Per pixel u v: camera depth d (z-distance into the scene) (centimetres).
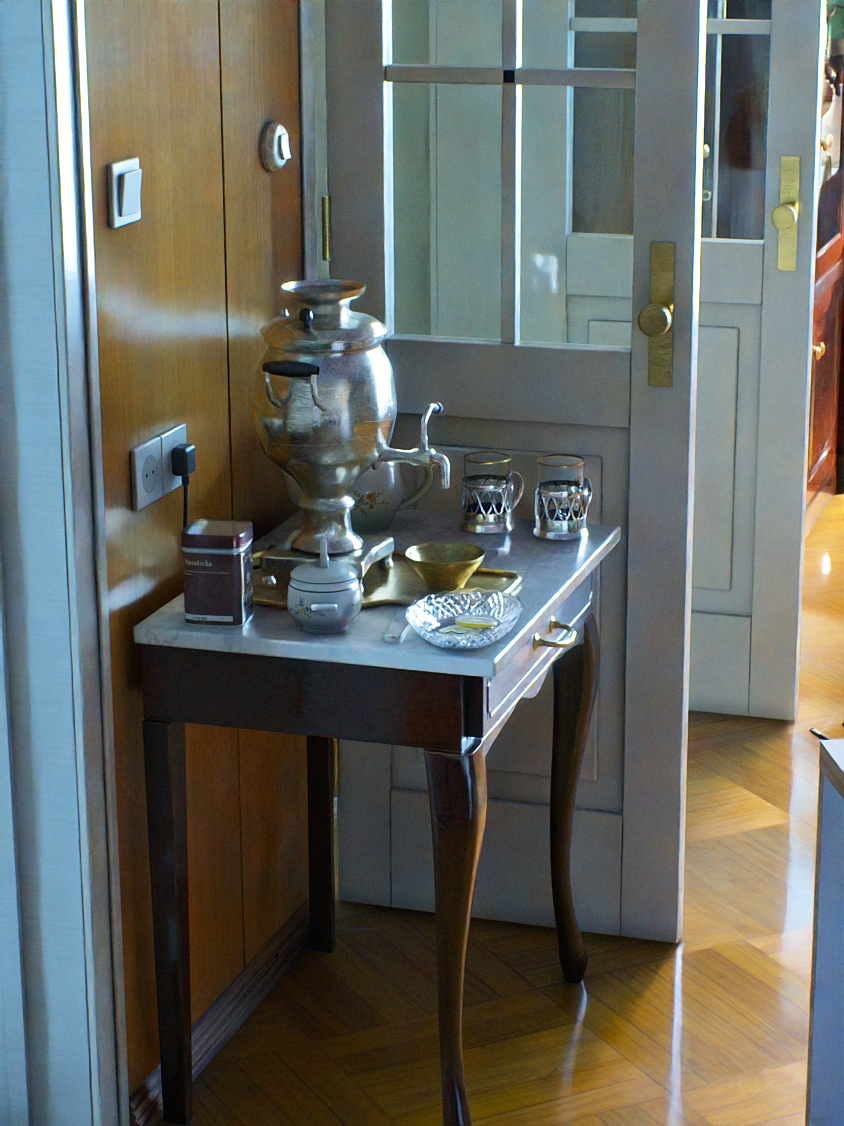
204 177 345.5
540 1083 361.3
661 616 390.9
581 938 391.5
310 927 404.3
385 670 320.6
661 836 400.8
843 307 682.0
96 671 324.9
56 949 333.0
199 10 339.3
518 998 388.0
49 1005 335.7
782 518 497.1
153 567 339.4
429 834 413.6
